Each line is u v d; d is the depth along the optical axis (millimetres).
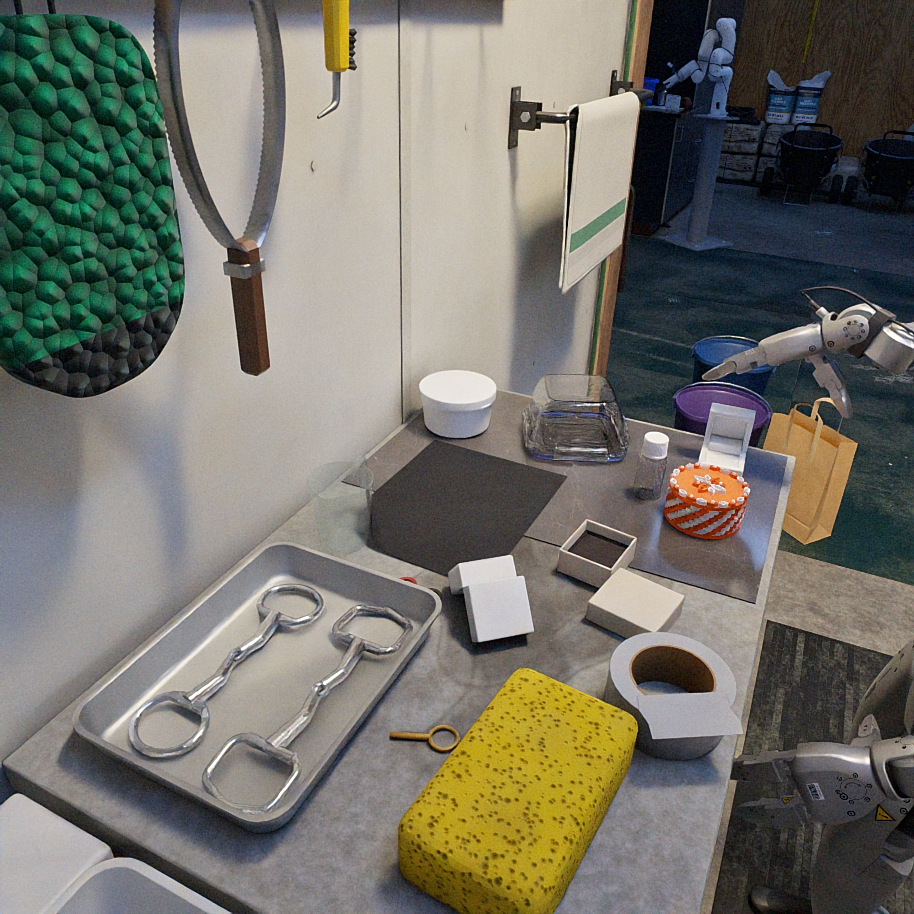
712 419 1117
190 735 700
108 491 713
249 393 868
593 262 1589
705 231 5631
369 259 1029
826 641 2078
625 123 1558
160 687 747
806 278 5008
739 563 941
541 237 1626
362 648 781
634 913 571
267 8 633
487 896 527
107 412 689
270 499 956
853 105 7822
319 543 958
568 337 2000
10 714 668
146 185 562
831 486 2410
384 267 1070
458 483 1081
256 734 685
